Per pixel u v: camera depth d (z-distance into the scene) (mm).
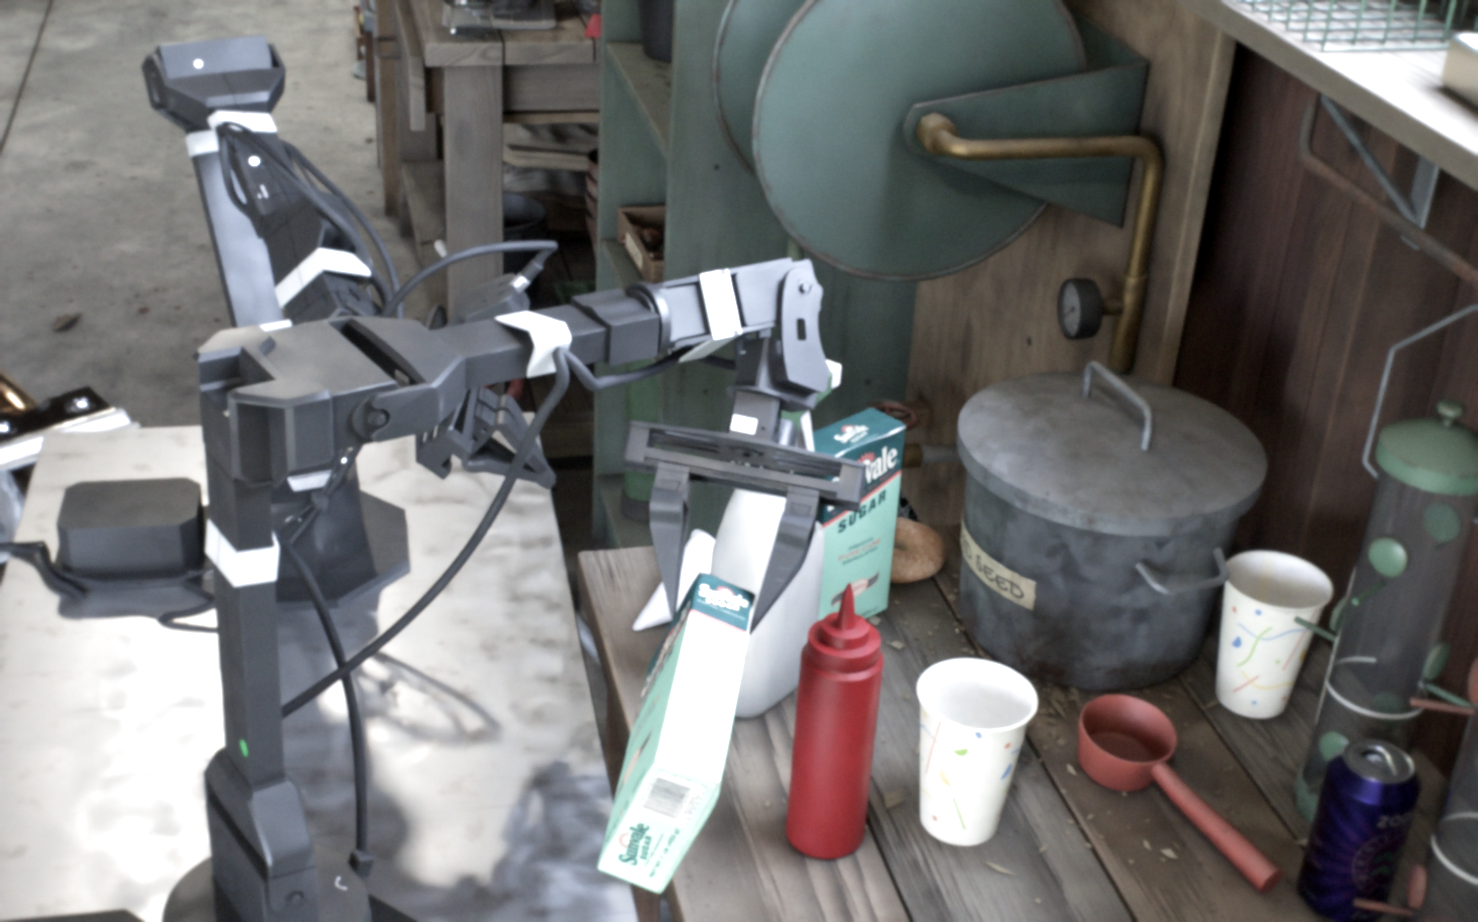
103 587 1551
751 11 1826
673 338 1091
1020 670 1463
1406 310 1472
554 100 2889
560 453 3198
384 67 4237
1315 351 1523
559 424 3170
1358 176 1448
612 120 2802
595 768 1381
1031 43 1723
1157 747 1363
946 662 1282
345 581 1569
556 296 3588
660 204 2887
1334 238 1485
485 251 1303
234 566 979
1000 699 1288
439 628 1531
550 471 1449
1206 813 1285
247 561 981
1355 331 1471
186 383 3587
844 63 1689
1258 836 1306
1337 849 1203
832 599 1470
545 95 2881
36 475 1714
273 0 5986
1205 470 1396
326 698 1439
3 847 1270
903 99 1720
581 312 1078
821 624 1196
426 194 4029
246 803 1045
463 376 1006
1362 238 1446
